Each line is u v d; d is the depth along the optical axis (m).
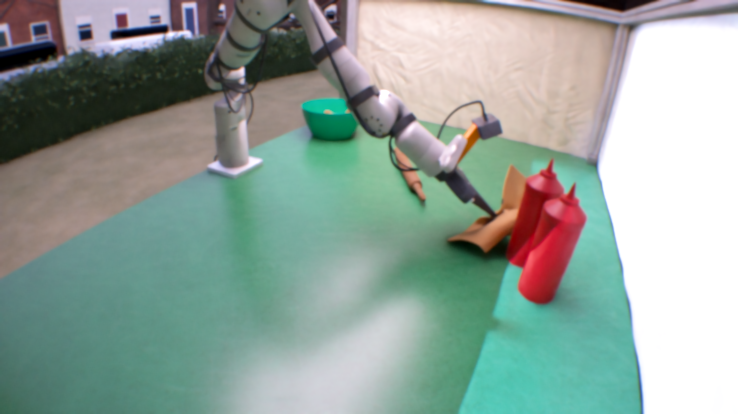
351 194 0.985
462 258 0.752
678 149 0.552
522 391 0.470
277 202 0.931
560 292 0.659
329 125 1.297
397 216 0.893
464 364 0.516
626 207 0.813
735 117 0.362
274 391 0.465
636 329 0.545
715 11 0.405
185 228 0.806
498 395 0.466
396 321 0.594
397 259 0.743
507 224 0.746
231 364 0.498
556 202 0.566
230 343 0.533
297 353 0.527
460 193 0.719
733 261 0.321
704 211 0.415
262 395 0.458
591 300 0.636
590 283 0.681
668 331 0.437
